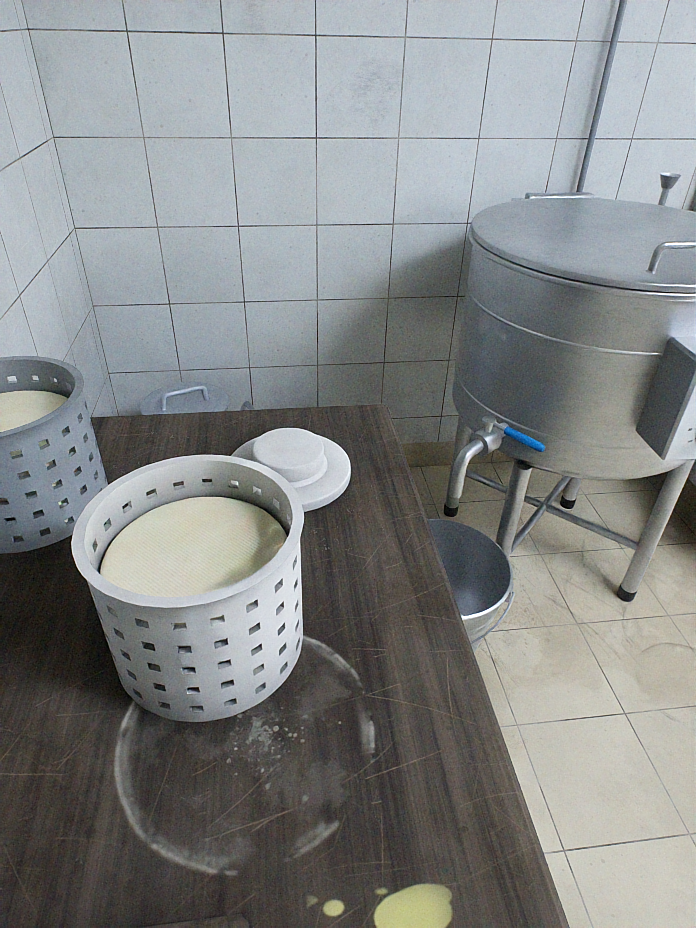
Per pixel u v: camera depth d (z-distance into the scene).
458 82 1.422
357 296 1.700
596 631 1.538
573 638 1.519
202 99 1.380
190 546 0.421
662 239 1.175
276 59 1.353
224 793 0.376
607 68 1.416
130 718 0.415
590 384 1.134
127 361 1.731
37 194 1.270
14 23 1.199
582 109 1.489
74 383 0.560
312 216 1.559
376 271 1.665
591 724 1.335
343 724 0.414
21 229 1.175
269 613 0.385
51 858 0.345
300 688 0.436
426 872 0.344
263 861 0.346
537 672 1.438
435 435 2.017
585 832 1.157
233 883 0.337
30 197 1.231
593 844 1.141
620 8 1.351
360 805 0.372
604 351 1.090
